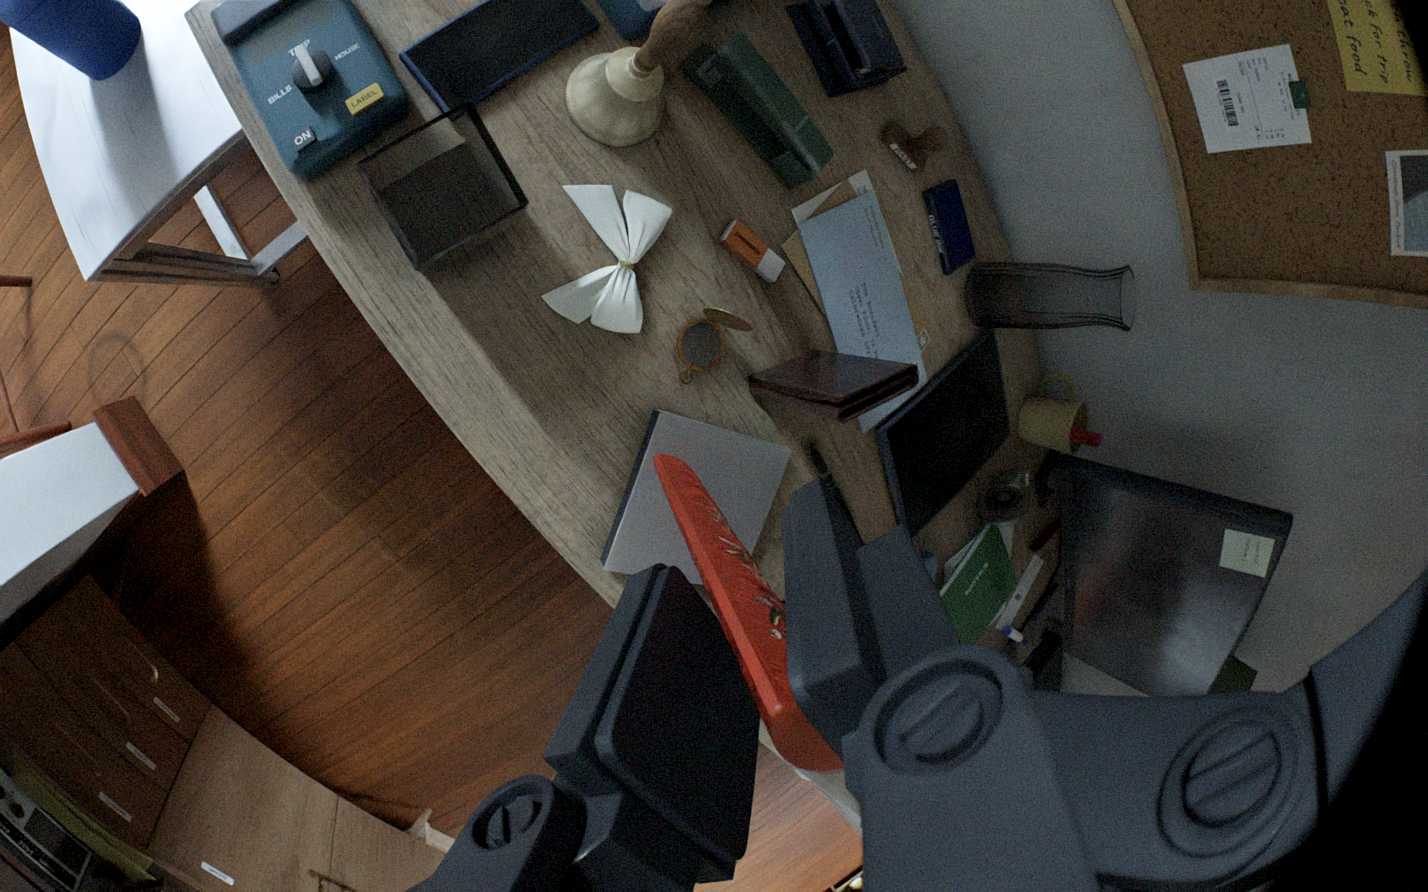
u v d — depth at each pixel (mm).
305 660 1012
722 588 67
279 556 987
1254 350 251
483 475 1118
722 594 66
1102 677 717
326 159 302
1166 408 409
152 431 858
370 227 337
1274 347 221
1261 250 205
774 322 437
